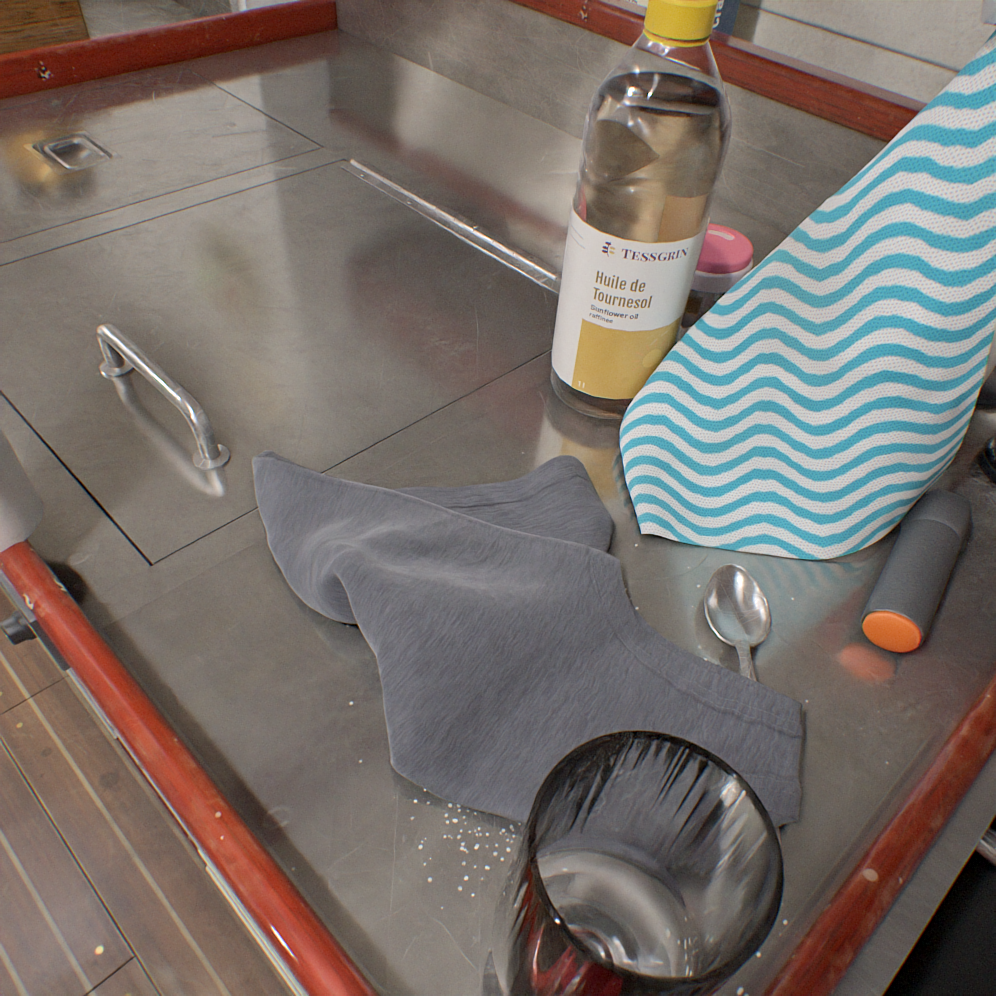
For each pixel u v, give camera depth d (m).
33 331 0.618
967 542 0.528
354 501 0.496
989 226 0.388
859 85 0.694
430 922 0.352
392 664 0.393
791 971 0.313
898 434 0.456
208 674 0.427
